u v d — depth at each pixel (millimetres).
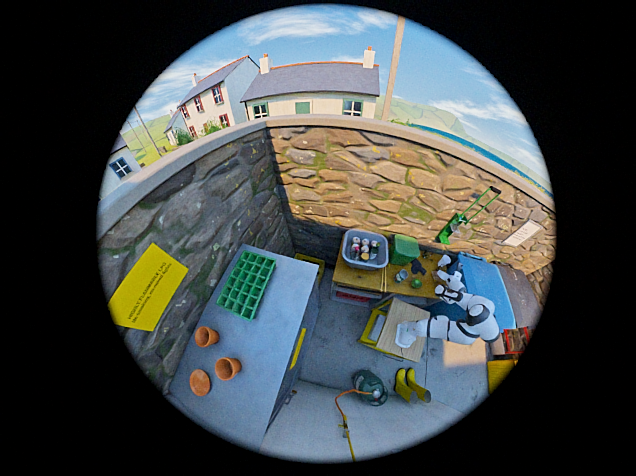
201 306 494
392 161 697
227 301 514
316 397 752
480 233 813
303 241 1594
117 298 153
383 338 856
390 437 325
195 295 463
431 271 1034
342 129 635
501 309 565
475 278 762
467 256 967
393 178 776
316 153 784
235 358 396
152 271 272
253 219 856
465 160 510
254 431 214
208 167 437
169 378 250
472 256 990
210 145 394
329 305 1648
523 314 485
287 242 1525
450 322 492
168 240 331
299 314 552
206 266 527
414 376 980
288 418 429
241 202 707
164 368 245
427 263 1091
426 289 935
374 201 950
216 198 527
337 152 749
